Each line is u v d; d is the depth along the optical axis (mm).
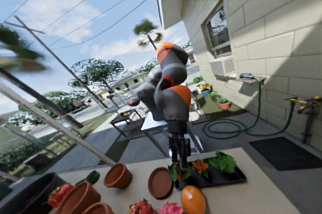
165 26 2564
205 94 2572
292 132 947
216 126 1475
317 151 791
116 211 384
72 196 438
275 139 992
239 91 1470
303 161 770
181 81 460
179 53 525
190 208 267
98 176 576
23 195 577
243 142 1094
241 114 1496
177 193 358
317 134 750
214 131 1374
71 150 2898
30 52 4119
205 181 355
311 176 688
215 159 345
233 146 1098
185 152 267
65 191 488
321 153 772
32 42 4364
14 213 517
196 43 2169
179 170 348
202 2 1305
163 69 472
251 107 1379
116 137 2492
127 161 1549
